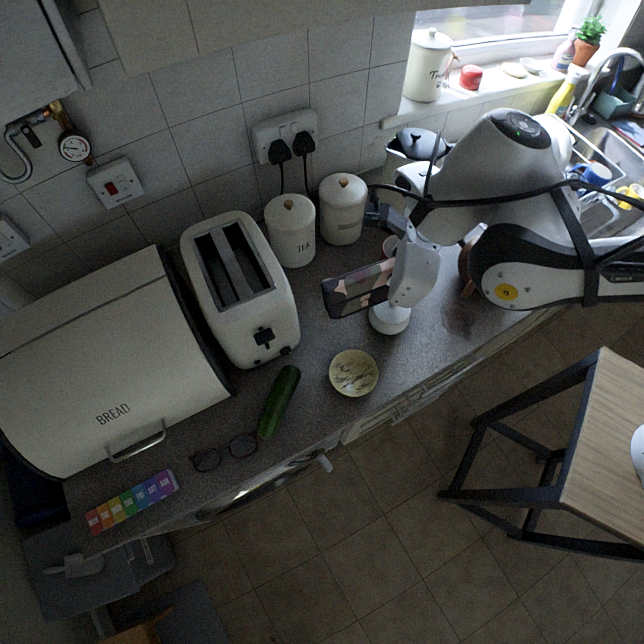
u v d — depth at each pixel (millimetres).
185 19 257
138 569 986
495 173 335
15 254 607
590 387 744
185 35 269
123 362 551
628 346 1724
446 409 1585
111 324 553
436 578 1267
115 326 553
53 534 966
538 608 1190
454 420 1561
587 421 687
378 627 1187
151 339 563
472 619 1188
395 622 1195
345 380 708
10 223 565
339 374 711
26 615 825
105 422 562
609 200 965
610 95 1156
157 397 587
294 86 669
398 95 814
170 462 634
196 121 630
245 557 1306
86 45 426
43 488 988
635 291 269
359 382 706
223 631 1171
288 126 707
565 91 942
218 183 778
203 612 1201
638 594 1171
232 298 657
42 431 522
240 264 693
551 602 1197
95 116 521
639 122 1210
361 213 792
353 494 1422
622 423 682
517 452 1491
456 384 1638
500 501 872
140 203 712
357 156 928
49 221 623
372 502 1407
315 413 680
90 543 560
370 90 764
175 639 1146
